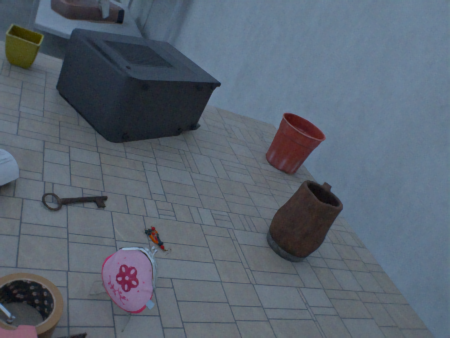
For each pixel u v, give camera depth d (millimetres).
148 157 1081
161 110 1115
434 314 1205
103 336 613
